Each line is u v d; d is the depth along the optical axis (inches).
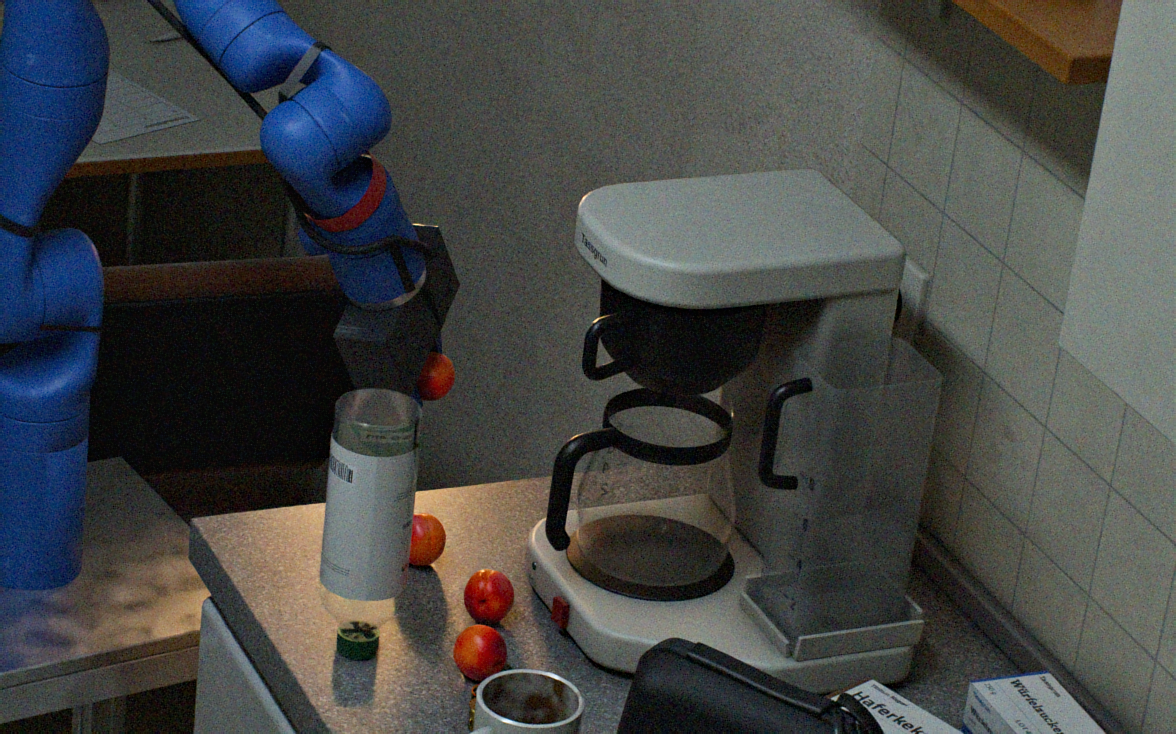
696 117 131.03
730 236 106.51
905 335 116.76
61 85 113.14
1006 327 111.42
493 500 118.20
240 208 181.04
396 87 159.02
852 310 107.56
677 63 132.07
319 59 107.57
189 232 189.35
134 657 120.83
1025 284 110.10
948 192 113.93
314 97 107.00
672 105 132.82
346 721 104.84
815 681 108.14
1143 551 105.39
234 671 112.21
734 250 105.61
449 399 156.82
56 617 121.63
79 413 120.87
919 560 116.92
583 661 109.41
